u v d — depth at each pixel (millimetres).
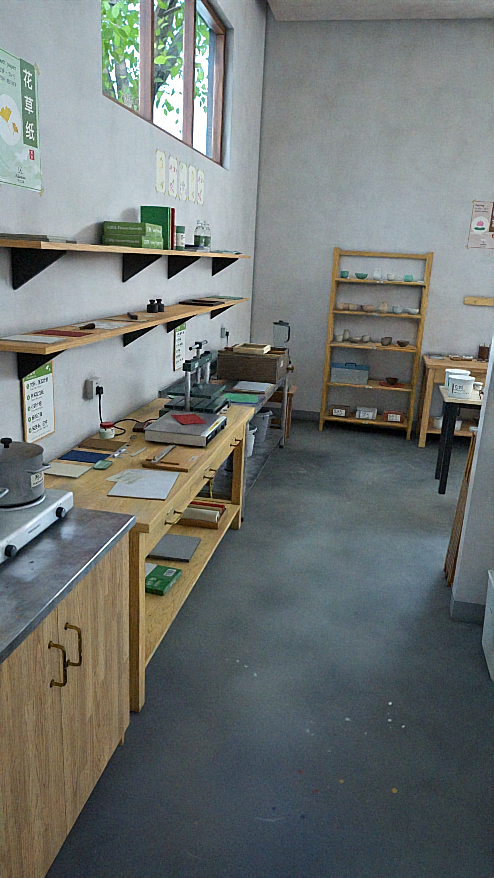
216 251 4564
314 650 2752
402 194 5910
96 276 2888
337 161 5945
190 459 2689
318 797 1998
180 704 2378
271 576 3373
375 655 2741
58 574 1563
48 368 2523
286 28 5729
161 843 1815
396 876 1755
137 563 2152
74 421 2824
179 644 2743
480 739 2284
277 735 2249
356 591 3266
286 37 5749
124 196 3099
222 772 2076
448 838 1880
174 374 4185
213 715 2331
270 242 6265
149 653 2394
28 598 1450
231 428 3279
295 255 6252
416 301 6143
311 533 3932
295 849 1818
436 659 2736
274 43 5781
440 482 4711
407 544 3850
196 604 3064
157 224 3190
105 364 3087
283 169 6058
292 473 5016
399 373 6361
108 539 1767
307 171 6020
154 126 3385
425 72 5606
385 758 2172
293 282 6326
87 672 1749
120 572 1918
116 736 2038
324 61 5740
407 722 2349
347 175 5960
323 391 6197
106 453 2767
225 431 3216
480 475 2828
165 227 3186
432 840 1871
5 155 2116
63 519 1881
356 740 2247
